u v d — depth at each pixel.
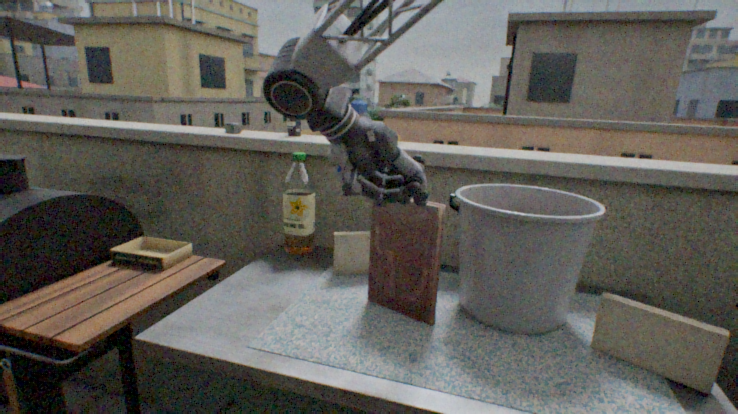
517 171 1.022
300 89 0.522
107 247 1.024
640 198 0.977
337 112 0.566
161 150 1.340
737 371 0.895
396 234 0.818
